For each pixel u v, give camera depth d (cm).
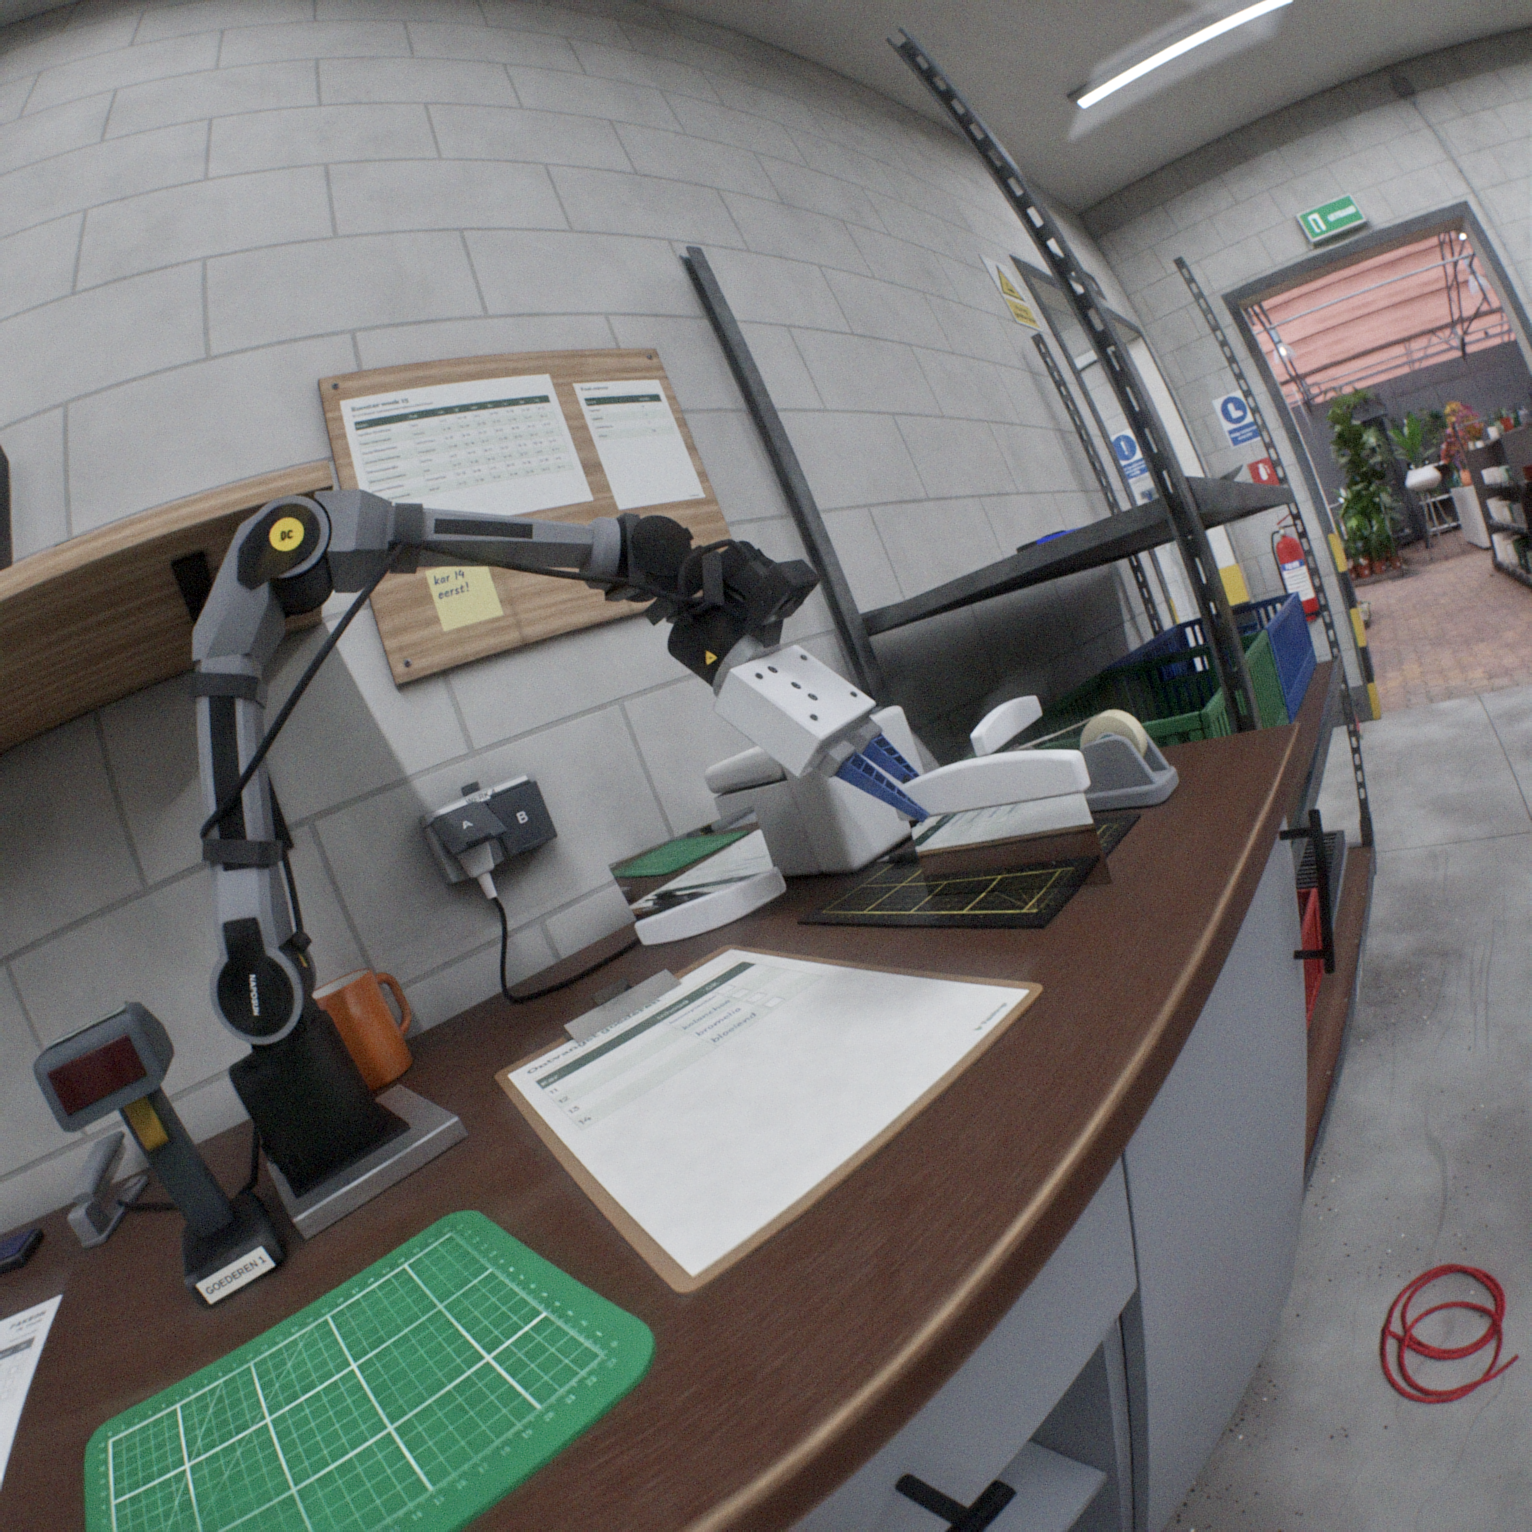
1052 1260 24.3
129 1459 10.3
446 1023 65.8
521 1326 20.2
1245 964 42.0
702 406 99.6
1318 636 282.3
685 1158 29.3
